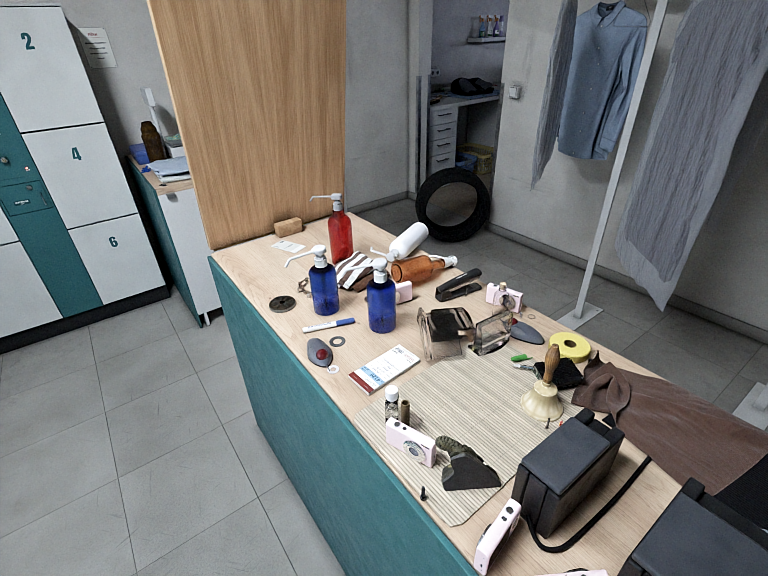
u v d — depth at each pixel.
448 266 1.312
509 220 3.474
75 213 2.382
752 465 0.705
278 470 1.753
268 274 1.337
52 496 1.693
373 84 3.683
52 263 2.420
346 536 1.181
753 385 2.048
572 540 0.612
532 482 0.595
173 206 2.227
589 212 2.877
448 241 3.500
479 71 5.203
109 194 2.444
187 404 2.087
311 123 1.458
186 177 2.250
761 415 1.887
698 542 0.496
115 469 1.788
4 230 2.224
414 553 0.748
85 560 1.479
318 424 0.996
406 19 3.611
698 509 0.529
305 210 1.656
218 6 1.103
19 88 2.033
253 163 1.412
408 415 0.766
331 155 1.583
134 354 2.435
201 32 1.113
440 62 4.794
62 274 2.473
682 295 2.571
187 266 2.409
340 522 1.181
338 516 1.175
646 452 0.730
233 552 1.482
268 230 1.604
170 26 1.066
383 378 0.906
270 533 1.533
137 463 1.809
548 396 0.787
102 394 2.170
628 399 0.826
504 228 3.544
